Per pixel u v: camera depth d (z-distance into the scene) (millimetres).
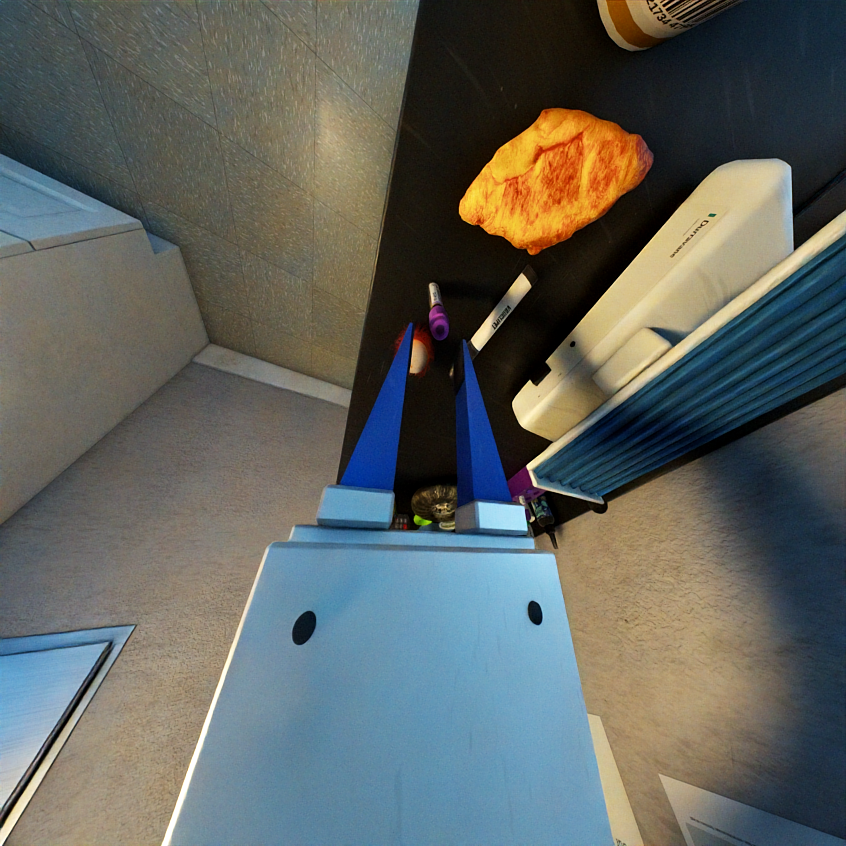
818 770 222
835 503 240
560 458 220
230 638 617
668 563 348
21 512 560
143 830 432
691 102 143
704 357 142
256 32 561
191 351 985
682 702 308
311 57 594
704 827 273
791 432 273
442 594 69
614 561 414
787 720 241
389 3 557
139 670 522
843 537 233
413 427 337
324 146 703
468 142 142
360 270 953
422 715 56
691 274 162
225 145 677
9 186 532
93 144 645
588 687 412
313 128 676
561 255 196
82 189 701
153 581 605
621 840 334
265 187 749
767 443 287
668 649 330
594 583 437
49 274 524
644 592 367
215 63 583
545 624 75
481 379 286
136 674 518
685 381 164
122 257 659
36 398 547
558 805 56
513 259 193
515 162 130
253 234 828
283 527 825
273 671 51
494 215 147
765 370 162
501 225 150
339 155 720
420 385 280
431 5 109
